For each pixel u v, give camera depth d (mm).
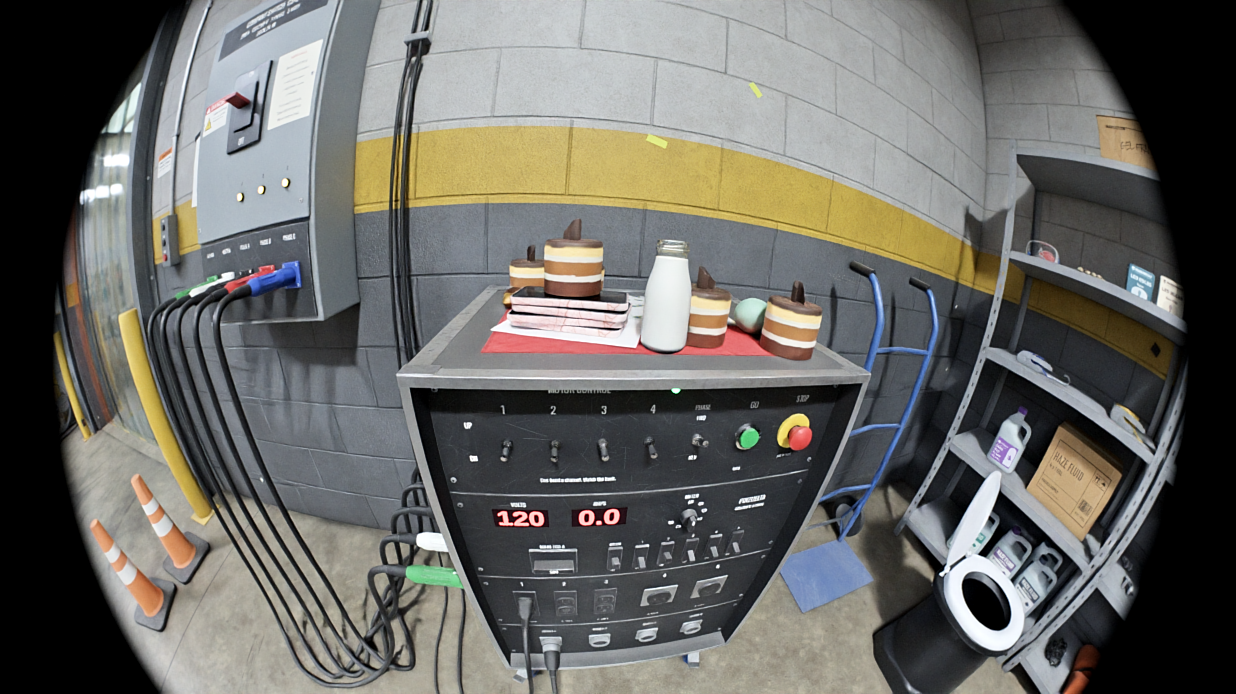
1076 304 532
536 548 497
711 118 760
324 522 1030
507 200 772
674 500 497
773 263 942
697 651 711
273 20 259
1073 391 473
